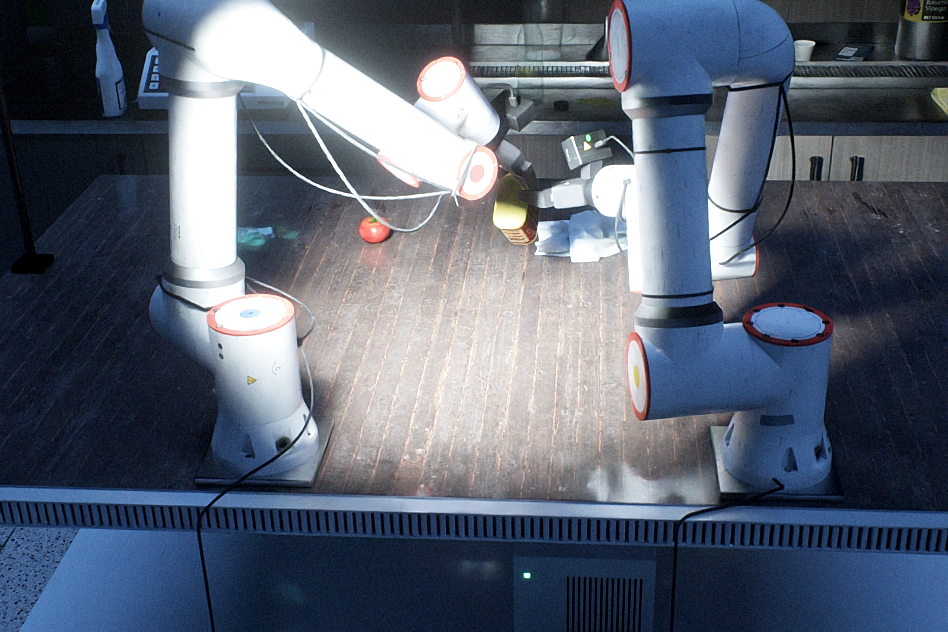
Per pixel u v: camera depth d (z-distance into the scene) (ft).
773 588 8.198
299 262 7.853
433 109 6.299
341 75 5.410
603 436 6.041
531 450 5.948
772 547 5.494
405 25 11.730
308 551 8.638
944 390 6.348
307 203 8.701
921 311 7.105
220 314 5.645
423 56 11.470
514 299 7.342
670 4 5.194
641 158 5.314
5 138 7.488
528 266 7.733
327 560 8.548
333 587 8.298
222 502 5.648
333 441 6.051
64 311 7.326
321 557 8.578
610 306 7.238
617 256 7.834
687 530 5.491
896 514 5.468
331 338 6.967
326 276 7.667
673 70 5.159
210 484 5.749
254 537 8.788
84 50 11.855
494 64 10.939
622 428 6.100
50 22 11.984
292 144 10.134
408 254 7.925
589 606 7.571
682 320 5.281
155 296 6.015
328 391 6.465
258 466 5.715
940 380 6.435
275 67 5.201
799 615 7.965
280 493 5.692
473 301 7.330
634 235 6.196
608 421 6.158
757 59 5.234
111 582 8.390
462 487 5.695
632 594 7.509
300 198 8.784
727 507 5.522
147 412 6.320
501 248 7.975
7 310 7.352
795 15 11.491
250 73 5.217
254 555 8.612
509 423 6.160
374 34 11.787
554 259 7.815
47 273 7.788
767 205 8.501
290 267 7.791
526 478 5.747
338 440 6.058
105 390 6.520
